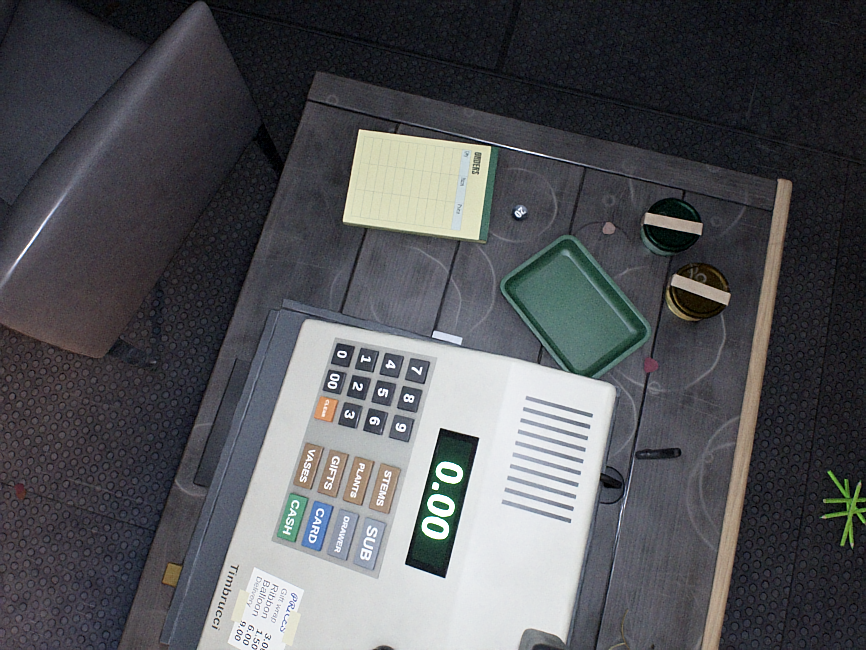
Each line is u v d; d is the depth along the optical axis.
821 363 1.799
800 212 1.901
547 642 0.476
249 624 0.655
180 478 0.841
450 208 0.912
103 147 1.172
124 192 1.269
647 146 1.951
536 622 0.592
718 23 2.042
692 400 0.861
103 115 1.181
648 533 0.823
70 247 1.206
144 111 1.214
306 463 0.684
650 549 0.819
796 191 1.916
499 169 0.939
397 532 0.633
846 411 1.769
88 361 1.807
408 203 0.914
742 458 0.844
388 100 0.964
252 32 2.046
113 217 1.275
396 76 2.008
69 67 1.459
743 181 0.933
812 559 1.681
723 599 0.805
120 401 1.782
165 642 0.705
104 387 1.791
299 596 0.646
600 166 0.939
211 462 0.770
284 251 0.911
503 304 0.893
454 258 0.914
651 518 0.827
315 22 2.047
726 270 0.902
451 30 2.039
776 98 1.981
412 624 0.603
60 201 1.145
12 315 1.156
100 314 1.396
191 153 1.408
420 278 0.901
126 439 1.758
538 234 0.916
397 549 0.628
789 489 1.722
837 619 1.647
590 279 0.895
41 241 1.140
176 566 0.760
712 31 2.035
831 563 1.678
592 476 0.621
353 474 0.663
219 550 0.716
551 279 0.896
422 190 0.919
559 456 0.625
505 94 1.993
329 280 0.901
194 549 0.727
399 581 0.618
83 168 1.158
